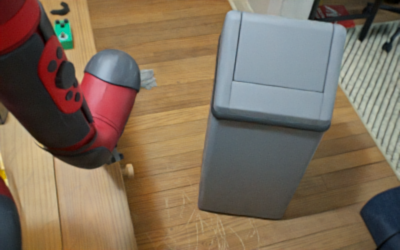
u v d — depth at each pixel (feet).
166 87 7.186
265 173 4.981
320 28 4.026
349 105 7.276
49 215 3.050
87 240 2.962
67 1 4.527
